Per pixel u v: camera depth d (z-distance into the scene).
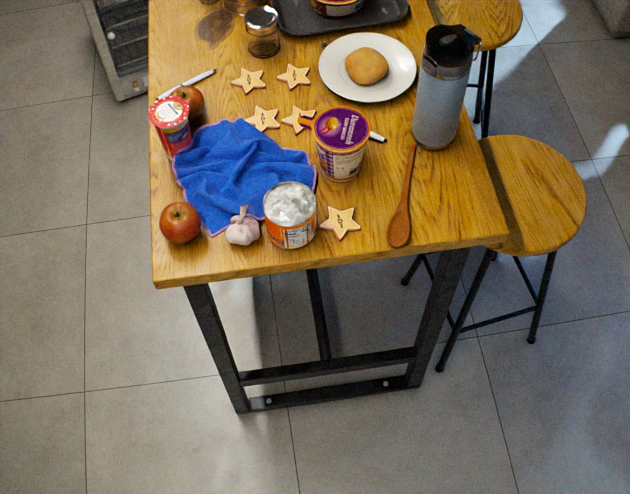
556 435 1.905
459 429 1.920
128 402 1.967
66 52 2.701
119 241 2.243
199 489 1.841
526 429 1.916
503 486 1.836
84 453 1.889
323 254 1.121
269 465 1.875
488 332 2.070
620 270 2.171
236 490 1.840
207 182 1.164
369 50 1.296
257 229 1.113
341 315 2.104
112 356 2.040
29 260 2.210
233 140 1.211
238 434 1.920
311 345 2.055
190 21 1.406
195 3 1.435
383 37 1.349
